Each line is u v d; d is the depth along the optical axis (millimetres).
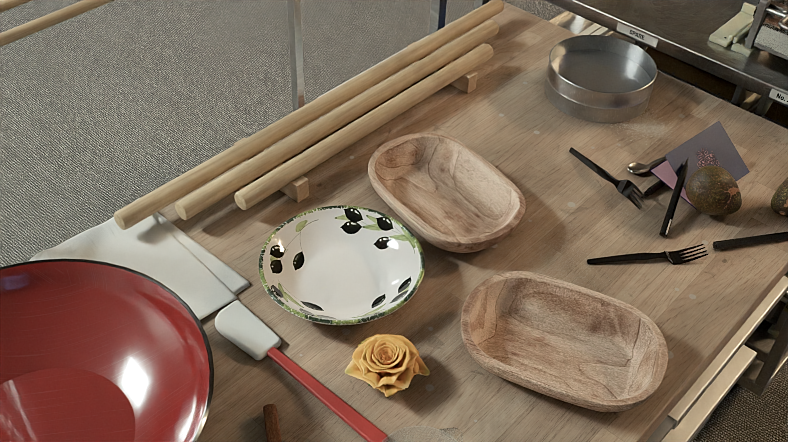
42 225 2481
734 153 1479
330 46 3214
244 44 3204
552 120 1571
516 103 1605
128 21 3292
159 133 2805
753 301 1268
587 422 1106
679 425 1627
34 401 1086
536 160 1486
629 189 1416
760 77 1632
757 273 1309
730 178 1354
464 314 1162
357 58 3162
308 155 1391
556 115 1582
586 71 1632
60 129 2802
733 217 1398
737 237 1364
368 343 1127
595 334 1196
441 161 1446
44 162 2681
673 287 1282
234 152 1392
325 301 1226
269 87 3011
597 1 1819
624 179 1419
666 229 1352
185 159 2715
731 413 2096
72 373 1119
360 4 3443
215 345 1175
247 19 3332
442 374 1153
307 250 1291
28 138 2764
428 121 1556
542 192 1426
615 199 1420
